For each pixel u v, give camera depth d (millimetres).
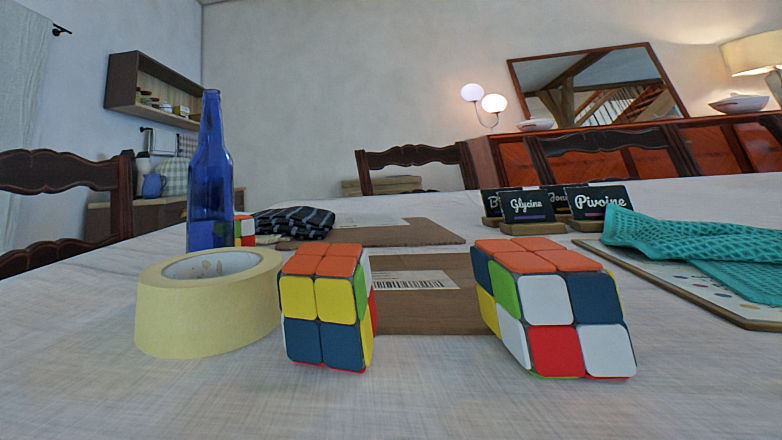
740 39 1954
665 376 142
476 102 2450
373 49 2748
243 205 2535
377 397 140
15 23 1242
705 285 222
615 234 382
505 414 124
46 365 181
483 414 125
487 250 179
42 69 1331
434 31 2679
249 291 204
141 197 1694
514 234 423
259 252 275
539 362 144
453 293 242
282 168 2623
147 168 1761
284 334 176
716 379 138
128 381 164
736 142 1696
